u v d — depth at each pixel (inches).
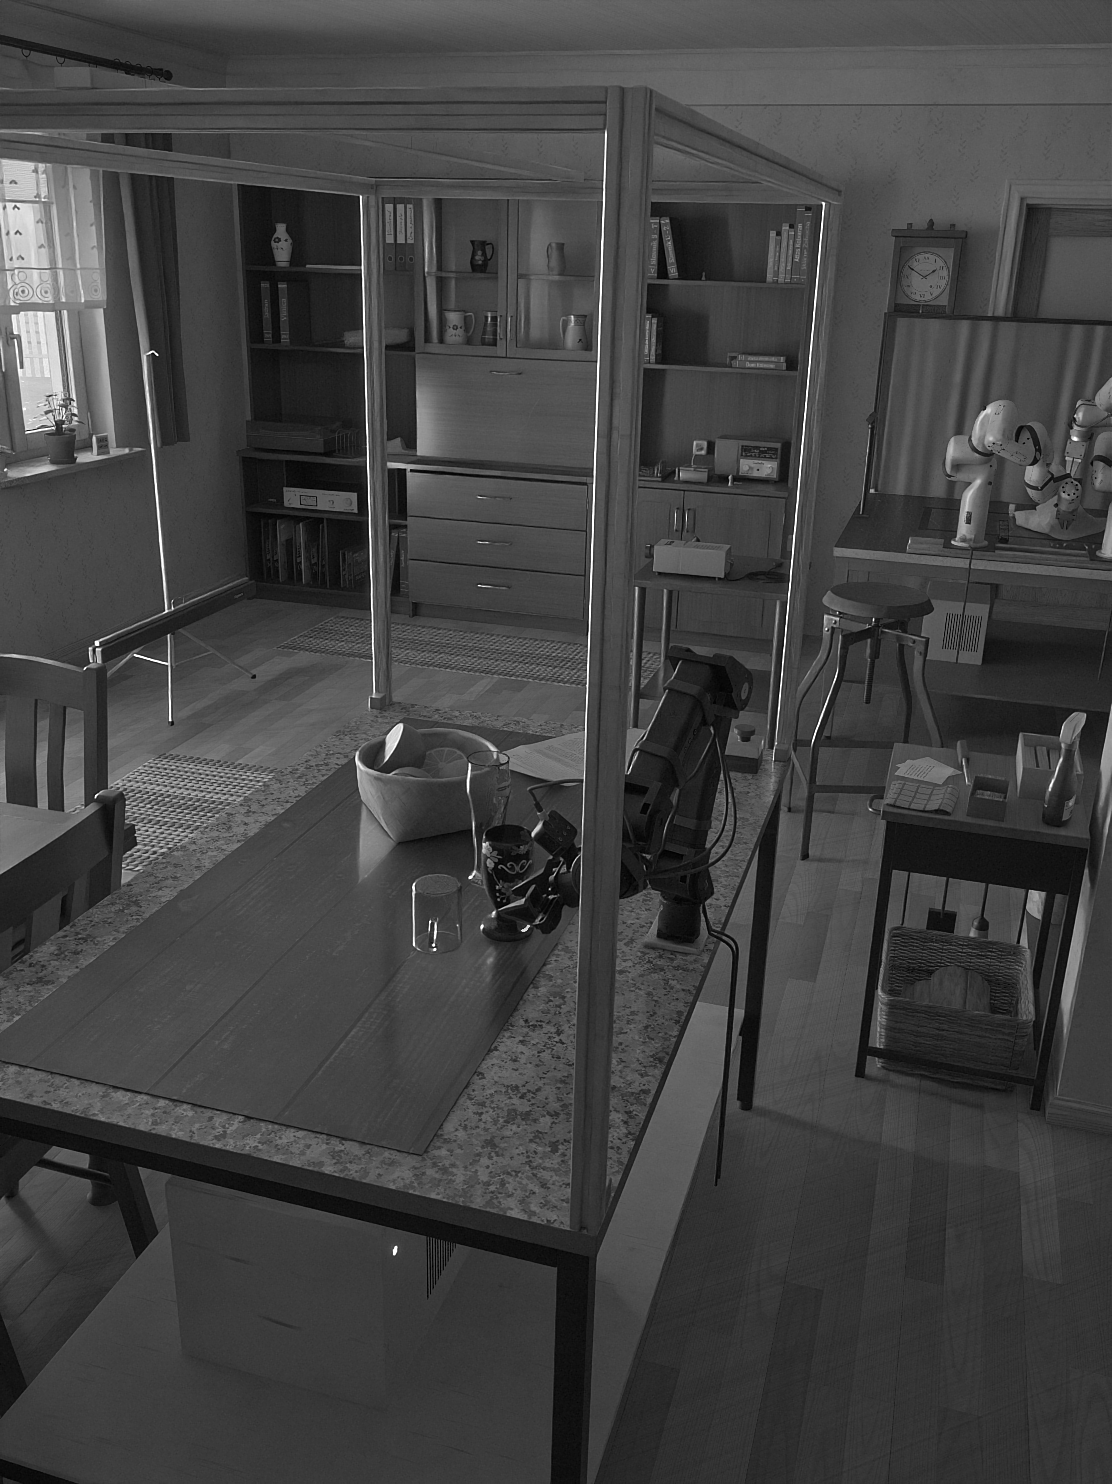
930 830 107.16
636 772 65.43
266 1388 72.55
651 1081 60.91
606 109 37.40
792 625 97.33
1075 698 189.87
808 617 251.19
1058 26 190.60
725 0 177.78
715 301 236.31
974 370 220.54
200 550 261.35
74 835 76.19
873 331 230.69
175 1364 73.93
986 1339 88.85
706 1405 83.18
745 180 228.51
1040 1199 102.24
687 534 234.08
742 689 69.68
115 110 41.91
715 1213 99.81
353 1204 55.03
